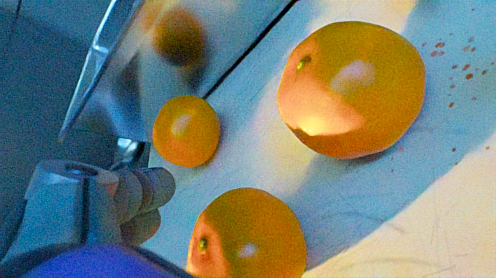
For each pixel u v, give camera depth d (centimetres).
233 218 14.4
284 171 20.1
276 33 26.7
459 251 11.6
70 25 71.3
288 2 25.6
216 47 27.8
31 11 68.6
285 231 14.5
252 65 28.1
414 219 13.1
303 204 17.9
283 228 14.6
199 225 15.5
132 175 7.6
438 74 14.4
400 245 13.2
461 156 12.6
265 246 13.7
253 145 23.8
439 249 12.1
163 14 24.6
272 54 26.0
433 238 12.4
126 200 7.0
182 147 24.8
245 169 23.5
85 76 40.3
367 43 12.1
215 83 31.9
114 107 32.3
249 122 25.3
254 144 23.7
